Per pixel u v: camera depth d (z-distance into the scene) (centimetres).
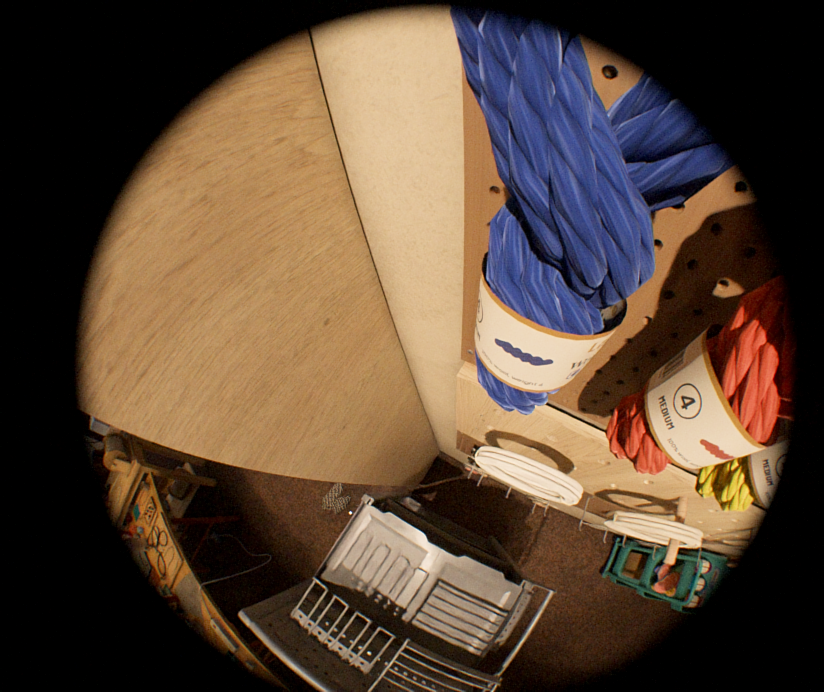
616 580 87.0
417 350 42.3
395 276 27.8
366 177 17.1
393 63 7.5
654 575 66.0
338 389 31.9
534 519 128.3
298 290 19.6
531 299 6.4
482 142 9.3
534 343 7.2
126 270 5.9
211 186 8.6
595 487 41.4
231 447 18.0
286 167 12.4
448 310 27.9
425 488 146.4
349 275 24.8
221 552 113.2
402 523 67.1
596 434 26.5
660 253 8.5
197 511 130.0
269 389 20.8
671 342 11.7
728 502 6.7
